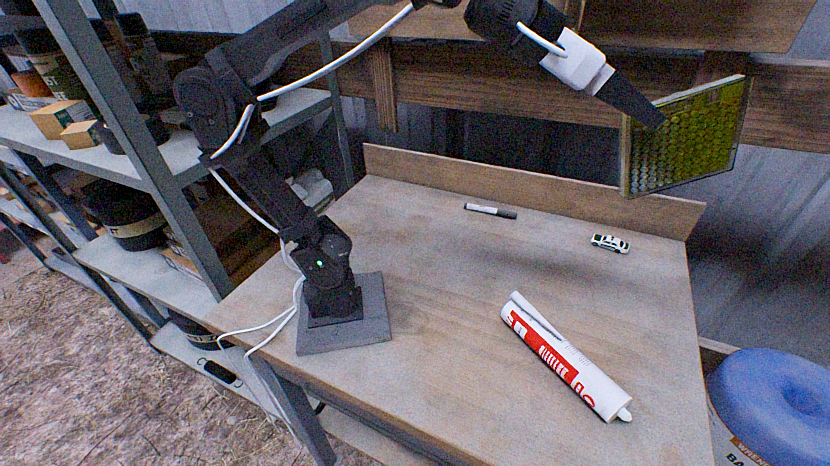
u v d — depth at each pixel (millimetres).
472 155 1150
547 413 513
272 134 805
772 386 705
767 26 535
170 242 1085
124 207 1132
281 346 622
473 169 913
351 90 975
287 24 350
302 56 981
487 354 591
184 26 1380
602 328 620
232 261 1032
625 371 557
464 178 941
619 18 606
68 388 1516
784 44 538
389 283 728
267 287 736
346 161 1082
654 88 670
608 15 611
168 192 626
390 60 856
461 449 483
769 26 534
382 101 933
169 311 1461
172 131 796
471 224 870
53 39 783
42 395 1497
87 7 1572
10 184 1073
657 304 655
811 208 859
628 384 540
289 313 679
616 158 960
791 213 856
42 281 2050
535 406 521
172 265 1140
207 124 403
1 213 1849
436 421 511
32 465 1286
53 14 446
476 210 904
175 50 1194
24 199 1108
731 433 705
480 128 1083
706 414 501
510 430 497
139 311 1704
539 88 759
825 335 989
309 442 1068
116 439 1343
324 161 1522
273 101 874
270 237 1140
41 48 767
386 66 869
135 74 1027
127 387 1507
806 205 860
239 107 421
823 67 557
